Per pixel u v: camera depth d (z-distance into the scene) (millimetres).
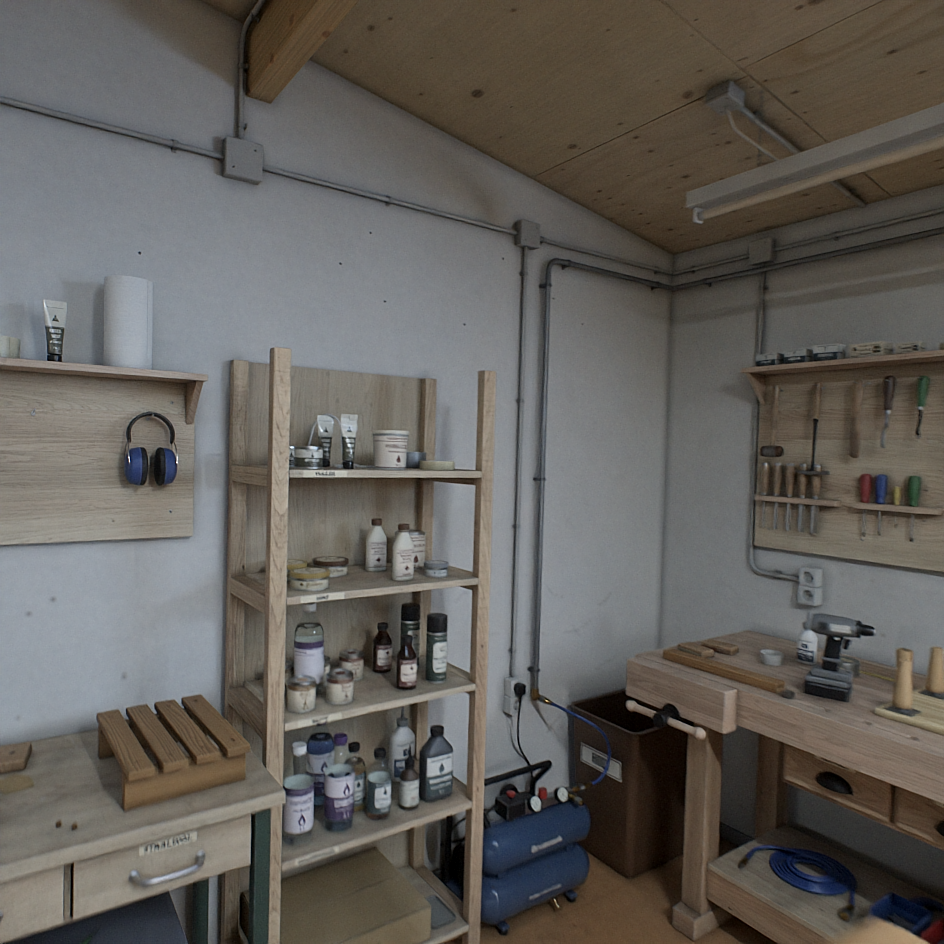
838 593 2483
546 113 2180
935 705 1906
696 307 2984
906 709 1848
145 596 1900
